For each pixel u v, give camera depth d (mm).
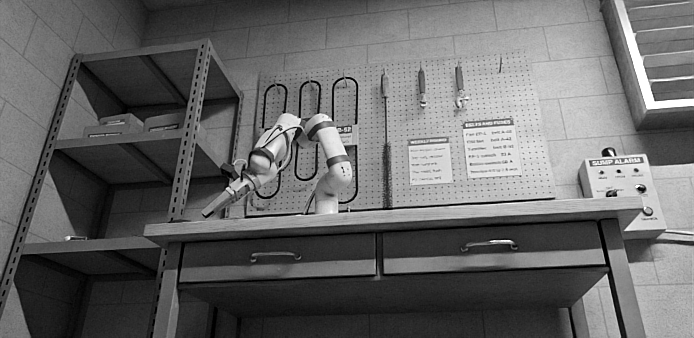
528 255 1288
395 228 1365
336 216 1358
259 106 2321
